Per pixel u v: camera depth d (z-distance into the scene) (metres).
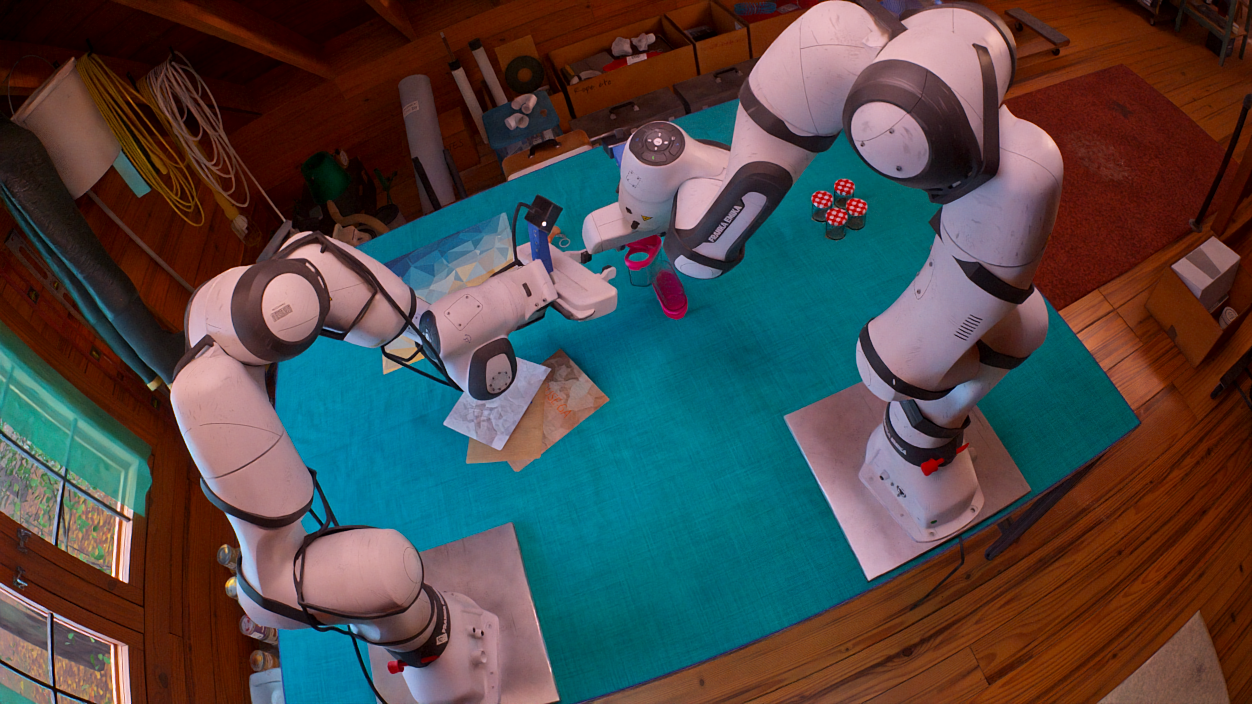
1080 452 0.855
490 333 0.871
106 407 1.524
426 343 0.796
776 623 0.833
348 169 3.082
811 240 1.259
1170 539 1.357
